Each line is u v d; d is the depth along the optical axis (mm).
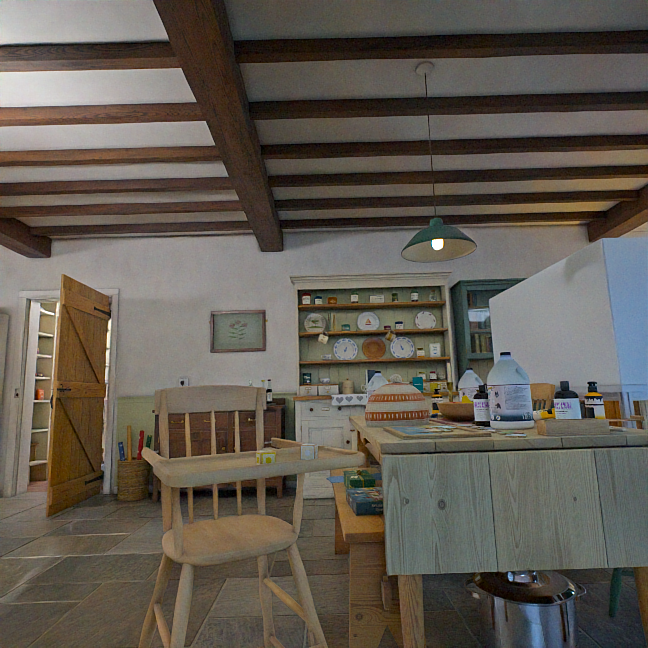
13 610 1985
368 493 1832
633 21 2200
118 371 4636
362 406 4093
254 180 3240
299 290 4729
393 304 4527
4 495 4418
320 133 3059
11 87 2523
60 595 2126
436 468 1281
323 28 2184
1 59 2220
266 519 1274
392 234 4880
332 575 2261
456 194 4074
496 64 2462
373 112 2720
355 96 2690
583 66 2498
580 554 1245
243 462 1008
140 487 4143
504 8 2102
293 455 1100
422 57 2286
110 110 2685
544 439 1326
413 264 4827
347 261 4830
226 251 4845
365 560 1582
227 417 4112
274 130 3008
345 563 2417
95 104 2690
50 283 4783
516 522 1258
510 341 3200
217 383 4619
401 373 4593
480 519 1259
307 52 2232
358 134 3085
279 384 4619
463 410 2049
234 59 2228
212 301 4757
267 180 3560
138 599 2056
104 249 4845
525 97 2715
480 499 1268
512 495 1270
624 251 2169
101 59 2222
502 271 4817
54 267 4812
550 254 4849
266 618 1362
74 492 3926
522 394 1640
